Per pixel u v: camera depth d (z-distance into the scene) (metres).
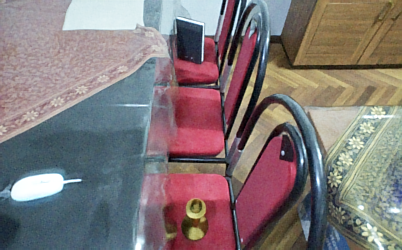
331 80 2.102
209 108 1.166
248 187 0.738
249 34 0.850
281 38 2.322
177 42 1.327
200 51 1.312
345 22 1.829
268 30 0.727
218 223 0.838
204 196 0.894
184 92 1.226
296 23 2.017
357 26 1.859
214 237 0.811
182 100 1.191
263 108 0.689
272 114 1.832
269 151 0.609
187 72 1.323
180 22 1.240
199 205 0.729
